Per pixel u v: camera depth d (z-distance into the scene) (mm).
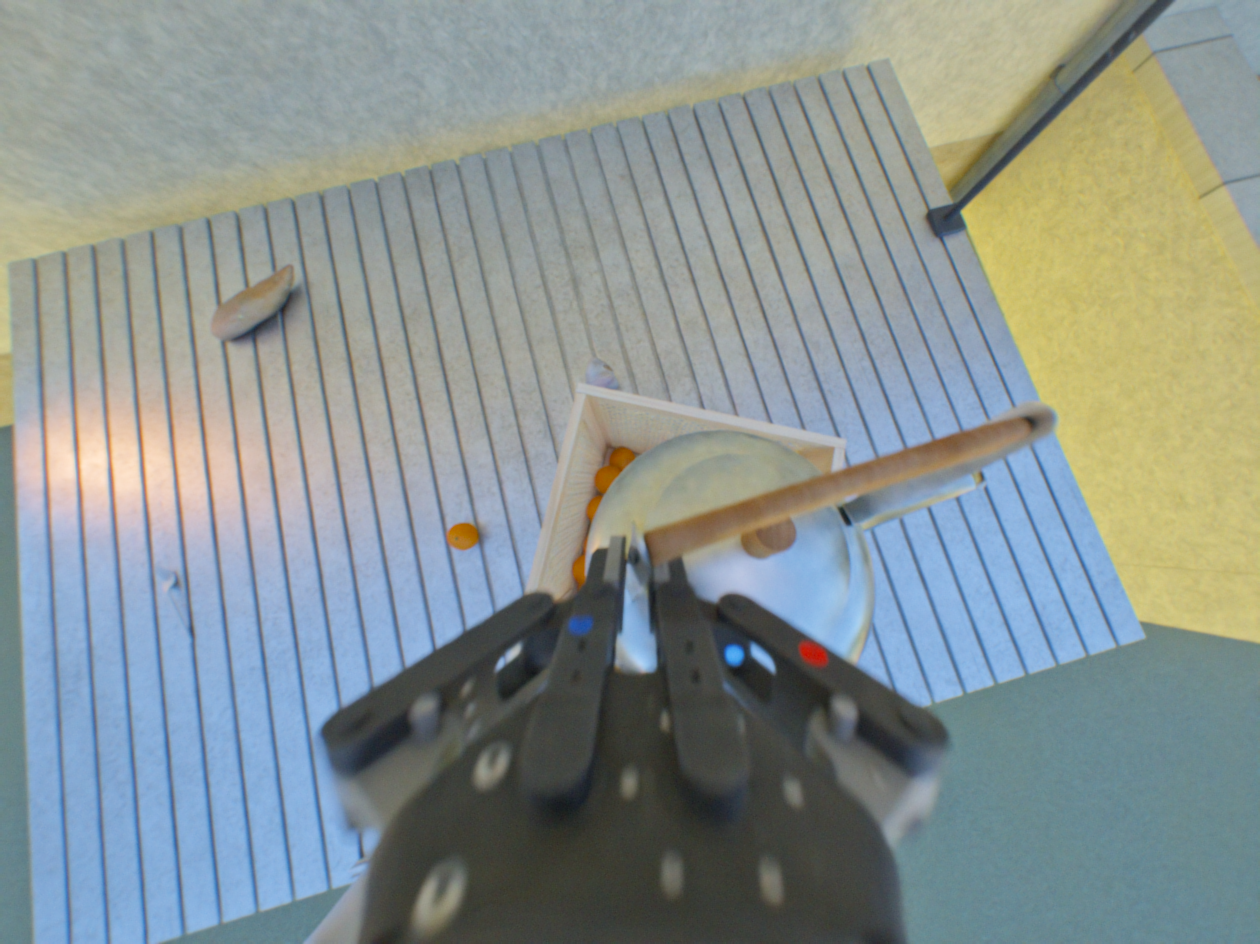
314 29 664
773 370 747
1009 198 1423
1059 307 1355
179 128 747
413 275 774
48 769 641
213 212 911
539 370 747
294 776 640
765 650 102
